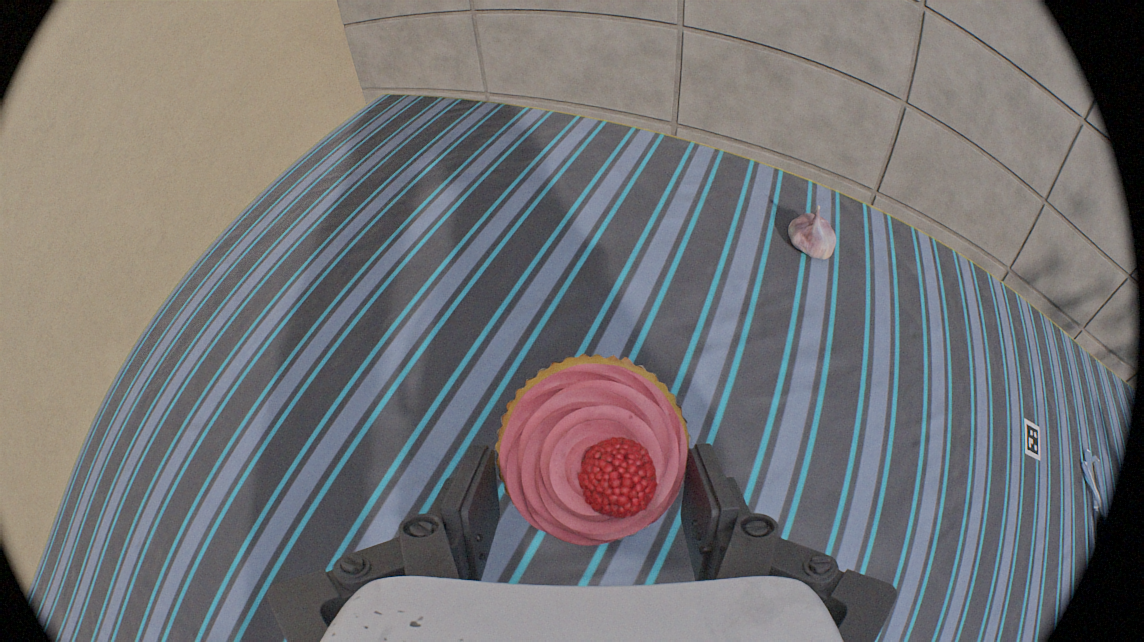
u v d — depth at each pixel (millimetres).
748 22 546
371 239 528
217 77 670
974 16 263
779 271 451
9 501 266
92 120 394
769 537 96
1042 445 256
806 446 338
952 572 226
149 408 402
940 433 316
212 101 690
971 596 199
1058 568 153
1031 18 180
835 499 305
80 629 183
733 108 687
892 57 440
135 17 366
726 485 118
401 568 100
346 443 374
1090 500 173
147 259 671
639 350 409
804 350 393
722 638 60
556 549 313
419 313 453
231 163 817
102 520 298
